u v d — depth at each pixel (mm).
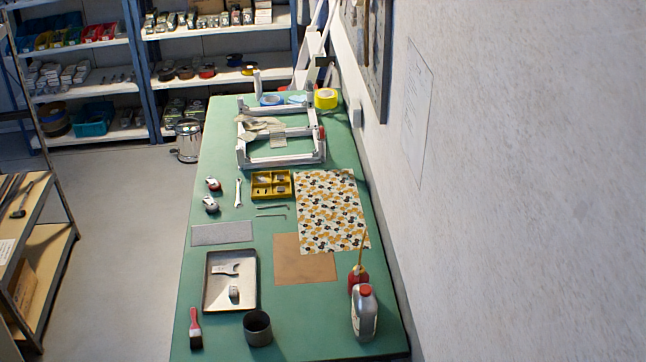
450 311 992
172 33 3274
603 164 451
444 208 1001
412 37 1137
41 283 2489
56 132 3727
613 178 435
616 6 397
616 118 423
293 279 1592
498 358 741
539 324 603
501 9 651
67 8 3479
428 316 1167
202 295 1519
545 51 546
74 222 2887
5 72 3259
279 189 1938
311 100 2404
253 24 3337
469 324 878
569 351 523
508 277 701
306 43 2924
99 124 3658
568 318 528
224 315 1479
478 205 811
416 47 1112
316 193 1936
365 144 1958
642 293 391
